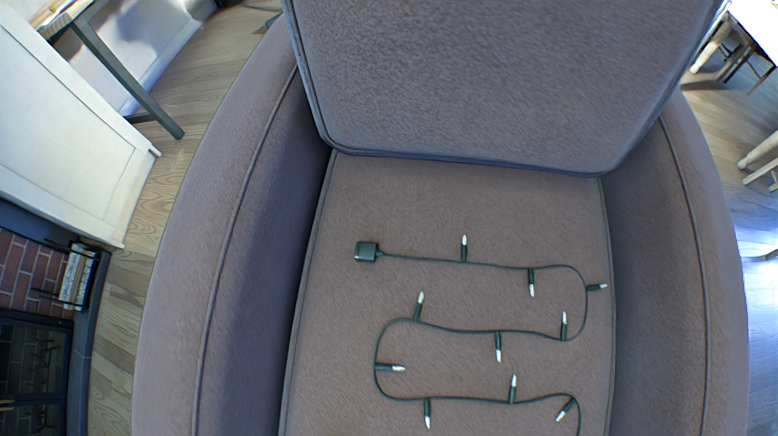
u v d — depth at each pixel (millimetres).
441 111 358
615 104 300
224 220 289
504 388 356
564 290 396
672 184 311
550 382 352
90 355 725
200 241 272
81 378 650
